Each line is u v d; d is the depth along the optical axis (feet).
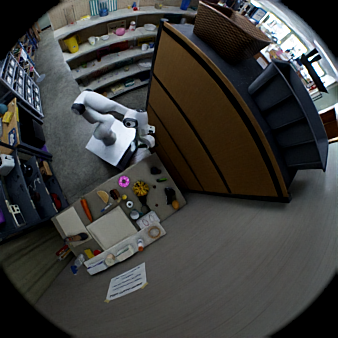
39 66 5.577
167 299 1.105
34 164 3.949
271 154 1.170
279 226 1.209
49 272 2.588
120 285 1.685
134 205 3.845
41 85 5.646
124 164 6.164
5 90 2.197
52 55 5.951
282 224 1.196
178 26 1.238
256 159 1.405
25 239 2.487
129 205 3.809
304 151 0.971
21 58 3.382
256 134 1.230
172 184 4.206
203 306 0.824
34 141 4.669
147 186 3.804
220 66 1.242
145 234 2.886
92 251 3.283
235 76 1.279
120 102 6.979
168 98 2.382
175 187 4.217
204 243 1.908
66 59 2.784
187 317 0.752
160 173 4.162
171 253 2.110
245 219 1.829
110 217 3.527
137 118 2.693
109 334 0.615
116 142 4.518
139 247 2.427
